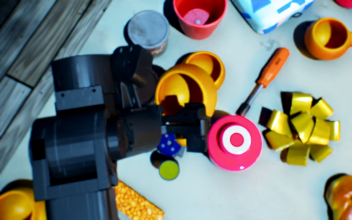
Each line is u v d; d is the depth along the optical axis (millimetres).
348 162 797
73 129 319
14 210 719
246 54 856
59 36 1763
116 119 378
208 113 550
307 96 785
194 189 762
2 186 743
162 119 484
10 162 757
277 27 881
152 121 463
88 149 315
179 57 845
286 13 842
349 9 906
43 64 1718
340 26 837
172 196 756
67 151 313
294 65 855
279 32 877
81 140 315
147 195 754
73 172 319
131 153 438
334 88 844
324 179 783
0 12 1781
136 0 880
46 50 1739
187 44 855
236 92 828
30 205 726
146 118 457
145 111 468
